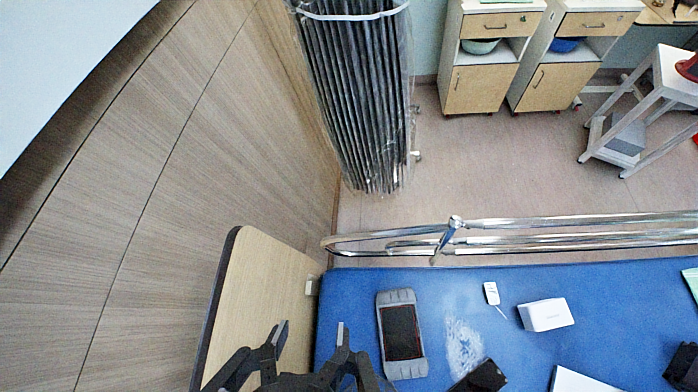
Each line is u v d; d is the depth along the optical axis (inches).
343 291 26.75
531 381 20.62
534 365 21.20
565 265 25.38
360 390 6.65
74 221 10.16
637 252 49.64
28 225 8.44
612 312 22.35
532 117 70.99
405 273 26.85
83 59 9.49
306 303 28.93
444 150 68.88
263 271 20.02
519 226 17.92
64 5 8.62
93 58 9.90
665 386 18.58
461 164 66.04
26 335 8.07
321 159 51.50
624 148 53.91
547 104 65.42
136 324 12.86
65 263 9.67
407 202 62.58
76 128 10.28
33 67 7.80
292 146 36.88
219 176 20.93
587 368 20.45
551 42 49.25
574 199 57.45
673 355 19.55
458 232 57.31
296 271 26.60
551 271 25.07
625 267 24.12
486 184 62.31
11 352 7.64
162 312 14.68
